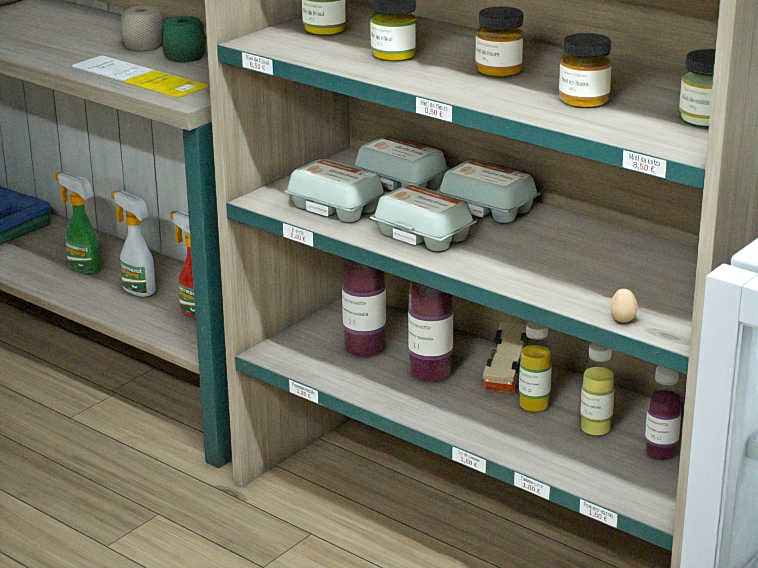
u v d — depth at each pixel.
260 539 2.974
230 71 2.777
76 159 3.705
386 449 3.257
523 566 2.891
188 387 3.498
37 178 3.831
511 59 2.538
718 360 2.021
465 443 2.712
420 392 2.872
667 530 2.475
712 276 1.984
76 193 3.449
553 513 3.043
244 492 3.118
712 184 2.190
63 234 3.713
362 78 2.560
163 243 3.607
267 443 3.160
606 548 2.939
